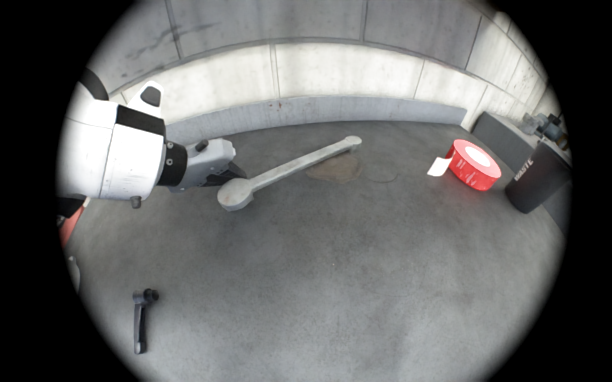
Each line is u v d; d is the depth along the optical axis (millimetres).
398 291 164
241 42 260
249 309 151
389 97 421
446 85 409
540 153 159
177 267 173
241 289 166
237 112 371
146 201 250
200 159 149
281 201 259
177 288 154
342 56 329
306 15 243
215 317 139
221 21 212
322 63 337
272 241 212
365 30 280
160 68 236
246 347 121
